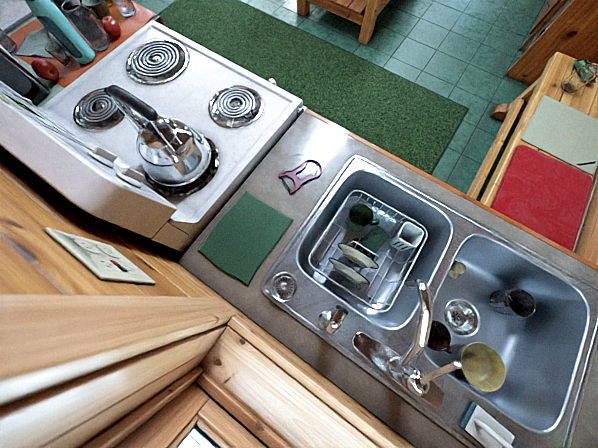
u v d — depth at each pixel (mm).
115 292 285
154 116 518
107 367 171
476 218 731
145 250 575
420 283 499
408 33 2240
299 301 655
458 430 562
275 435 387
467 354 769
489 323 804
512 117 1665
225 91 835
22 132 433
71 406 149
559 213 1175
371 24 2024
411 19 2299
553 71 1479
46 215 363
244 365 426
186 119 816
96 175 405
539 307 768
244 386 416
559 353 652
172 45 908
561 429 561
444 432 564
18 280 194
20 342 122
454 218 728
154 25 956
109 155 508
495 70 2087
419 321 480
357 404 568
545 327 724
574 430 560
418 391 474
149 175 718
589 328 629
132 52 912
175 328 251
